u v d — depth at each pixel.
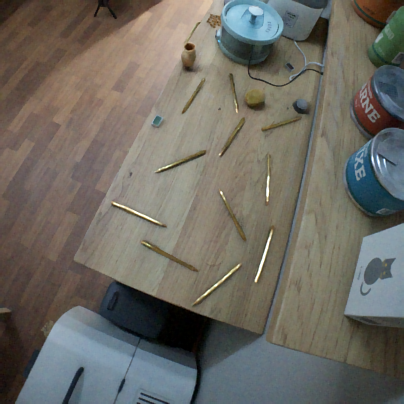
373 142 0.259
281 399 0.396
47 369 0.778
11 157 1.499
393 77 0.312
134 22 2.100
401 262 0.195
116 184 0.707
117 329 0.991
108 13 2.116
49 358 0.794
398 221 0.279
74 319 0.920
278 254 0.674
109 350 0.848
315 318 0.226
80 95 1.745
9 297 1.175
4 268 1.232
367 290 0.217
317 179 0.291
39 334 1.123
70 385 0.738
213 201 0.719
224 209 0.713
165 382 0.814
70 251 1.322
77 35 1.975
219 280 0.625
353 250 0.259
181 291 0.609
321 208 0.276
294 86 0.933
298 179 0.776
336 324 0.225
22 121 1.610
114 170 1.551
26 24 1.974
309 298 0.234
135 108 1.751
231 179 0.753
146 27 2.089
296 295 0.234
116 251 0.632
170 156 0.762
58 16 2.046
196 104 0.850
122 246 0.640
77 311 0.998
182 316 1.251
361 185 0.266
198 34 0.989
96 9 2.124
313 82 0.954
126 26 2.070
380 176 0.242
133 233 0.657
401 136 0.272
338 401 0.287
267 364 0.499
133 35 2.035
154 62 1.939
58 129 1.619
